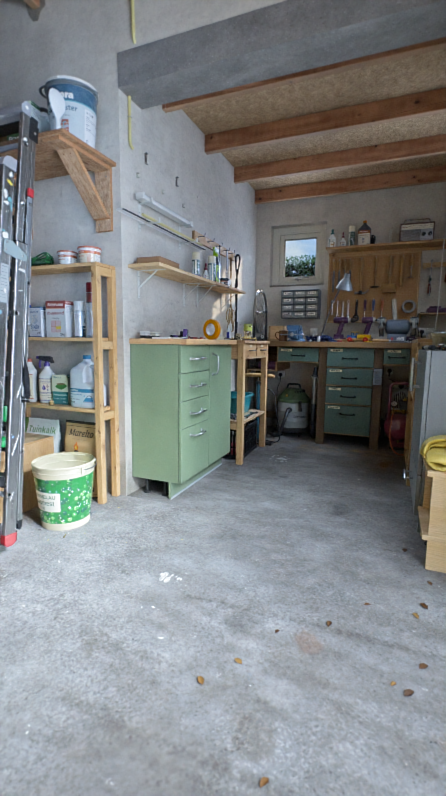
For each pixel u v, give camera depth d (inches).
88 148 75.81
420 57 84.41
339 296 154.85
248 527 77.72
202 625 50.72
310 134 106.82
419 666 44.57
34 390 94.99
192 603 54.94
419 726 37.69
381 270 148.24
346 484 102.14
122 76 80.43
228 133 114.39
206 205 121.07
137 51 78.59
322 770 33.70
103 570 62.56
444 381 71.93
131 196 87.39
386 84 93.33
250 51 70.61
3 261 62.63
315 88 95.14
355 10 63.85
